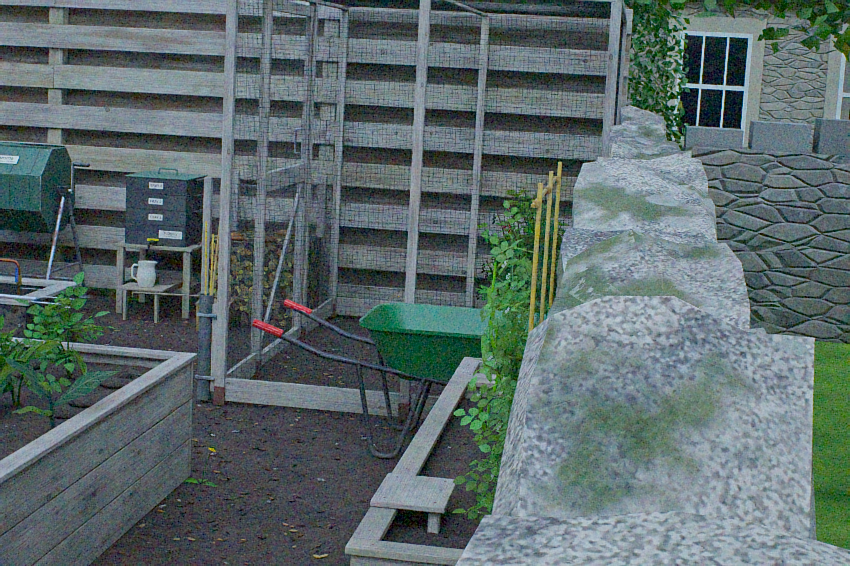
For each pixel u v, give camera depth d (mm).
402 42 8596
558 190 3982
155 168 8971
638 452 965
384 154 8838
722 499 939
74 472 4202
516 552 742
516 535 760
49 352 5023
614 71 5969
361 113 8822
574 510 926
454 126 8740
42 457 3955
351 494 5259
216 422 6183
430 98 8619
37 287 7125
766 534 740
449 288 8899
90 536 4371
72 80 8973
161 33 8832
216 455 5675
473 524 3675
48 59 9101
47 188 8465
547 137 8540
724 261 1583
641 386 1012
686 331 1060
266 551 4603
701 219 2115
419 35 6080
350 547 3282
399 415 6347
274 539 4722
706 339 1054
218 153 9011
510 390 3578
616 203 2180
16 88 9167
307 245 7941
